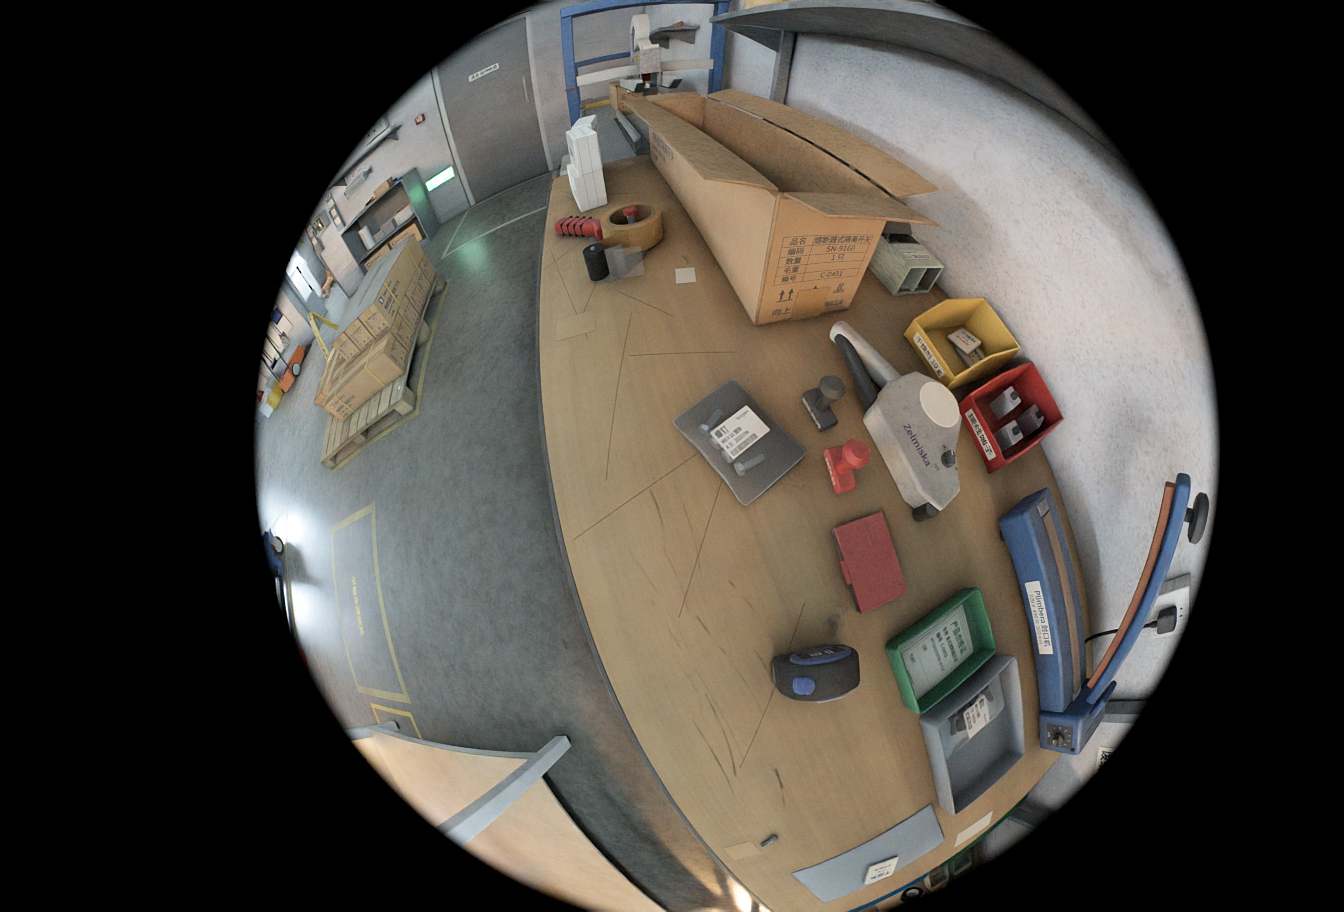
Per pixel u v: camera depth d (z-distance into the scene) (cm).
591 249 39.2
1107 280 18.0
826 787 20.9
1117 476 24.1
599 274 42.6
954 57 13.2
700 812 19.1
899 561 31.5
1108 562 25.4
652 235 45.3
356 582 72.5
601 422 35.2
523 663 80.6
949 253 45.3
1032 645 26.8
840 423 37.2
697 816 18.7
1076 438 31.8
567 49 36.9
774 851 16.2
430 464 103.2
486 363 124.1
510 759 47.9
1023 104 12.4
